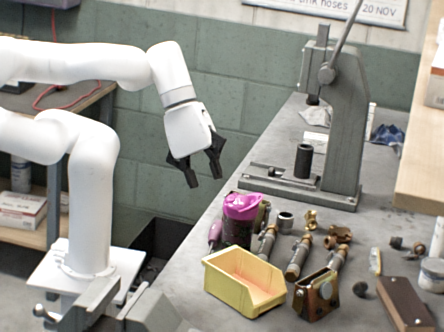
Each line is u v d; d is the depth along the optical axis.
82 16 3.230
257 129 3.192
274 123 2.691
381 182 2.309
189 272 1.727
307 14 2.964
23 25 3.234
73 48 1.613
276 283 1.648
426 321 1.553
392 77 2.959
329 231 1.927
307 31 2.987
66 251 1.747
